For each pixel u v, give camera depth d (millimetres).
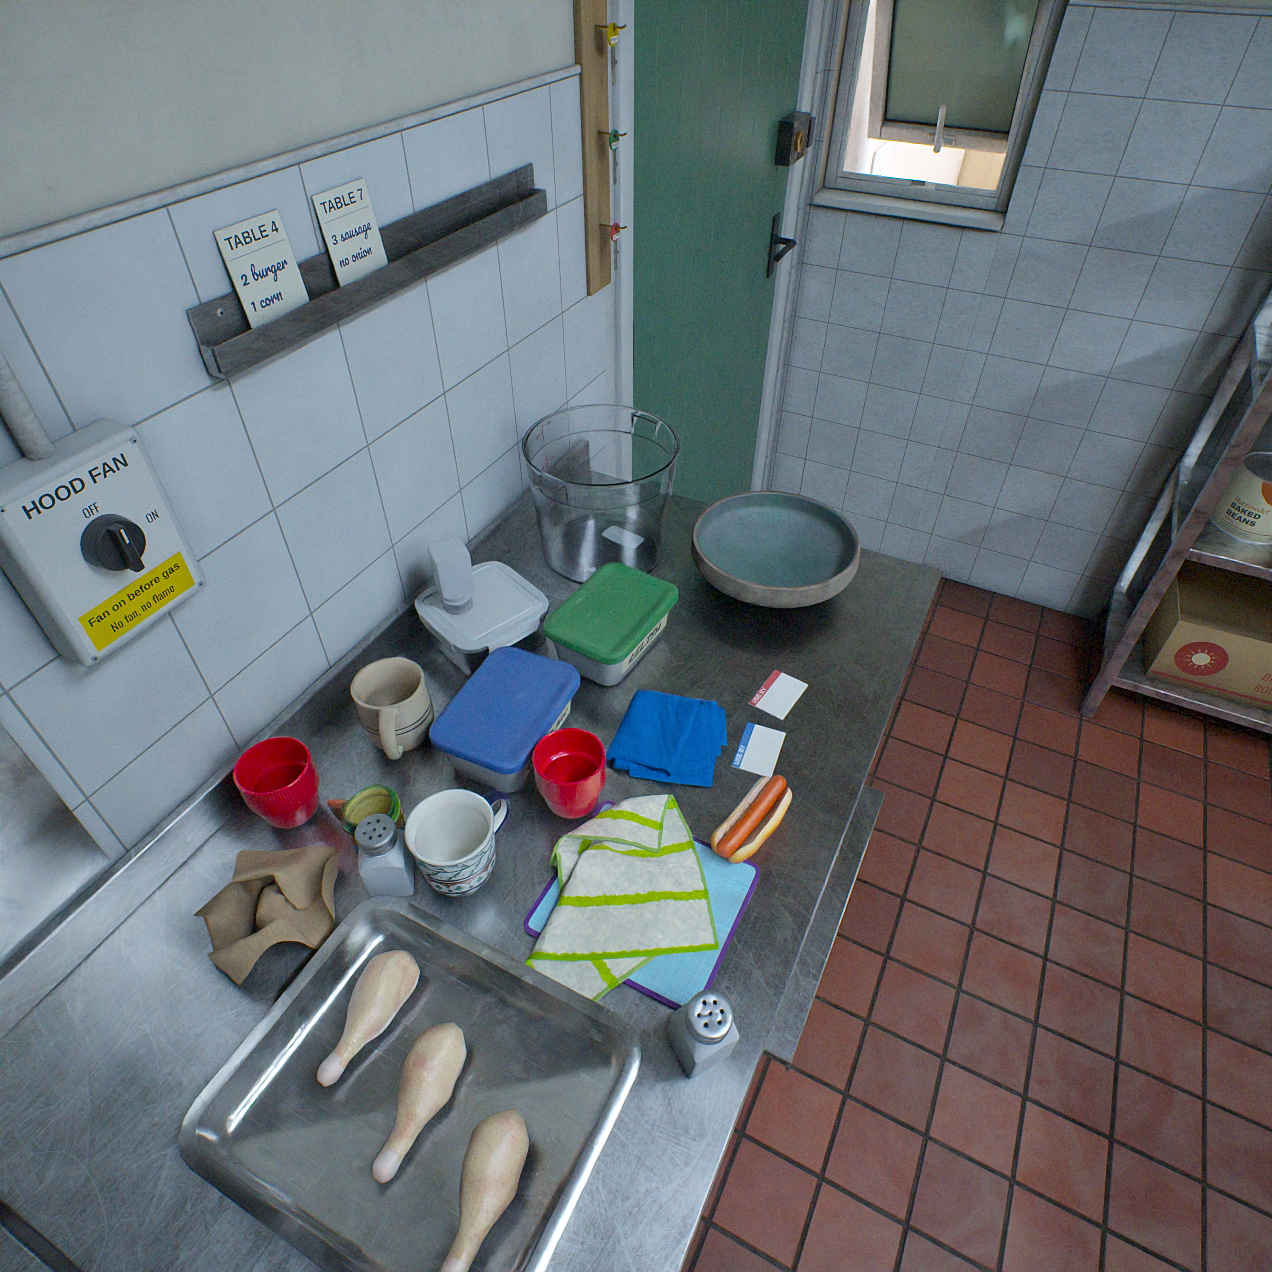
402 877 845
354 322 894
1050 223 1961
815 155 2105
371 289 871
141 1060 751
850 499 2674
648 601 1115
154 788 850
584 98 1131
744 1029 773
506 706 975
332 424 912
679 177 1498
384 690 1029
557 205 1165
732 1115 719
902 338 2285
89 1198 673
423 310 986
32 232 590
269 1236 655
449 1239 652
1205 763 2137
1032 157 1899
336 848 889
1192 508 1815
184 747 869
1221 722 2237
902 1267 1360
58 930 782
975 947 1766
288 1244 651
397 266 894
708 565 1164
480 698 984
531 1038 765
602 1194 676
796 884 884
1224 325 1925
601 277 1324
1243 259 1834
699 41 1404
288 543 910
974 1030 1640
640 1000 792
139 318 681
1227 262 1851
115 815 817
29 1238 690
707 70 1464
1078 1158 1477
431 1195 674
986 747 2169
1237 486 1850
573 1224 661
